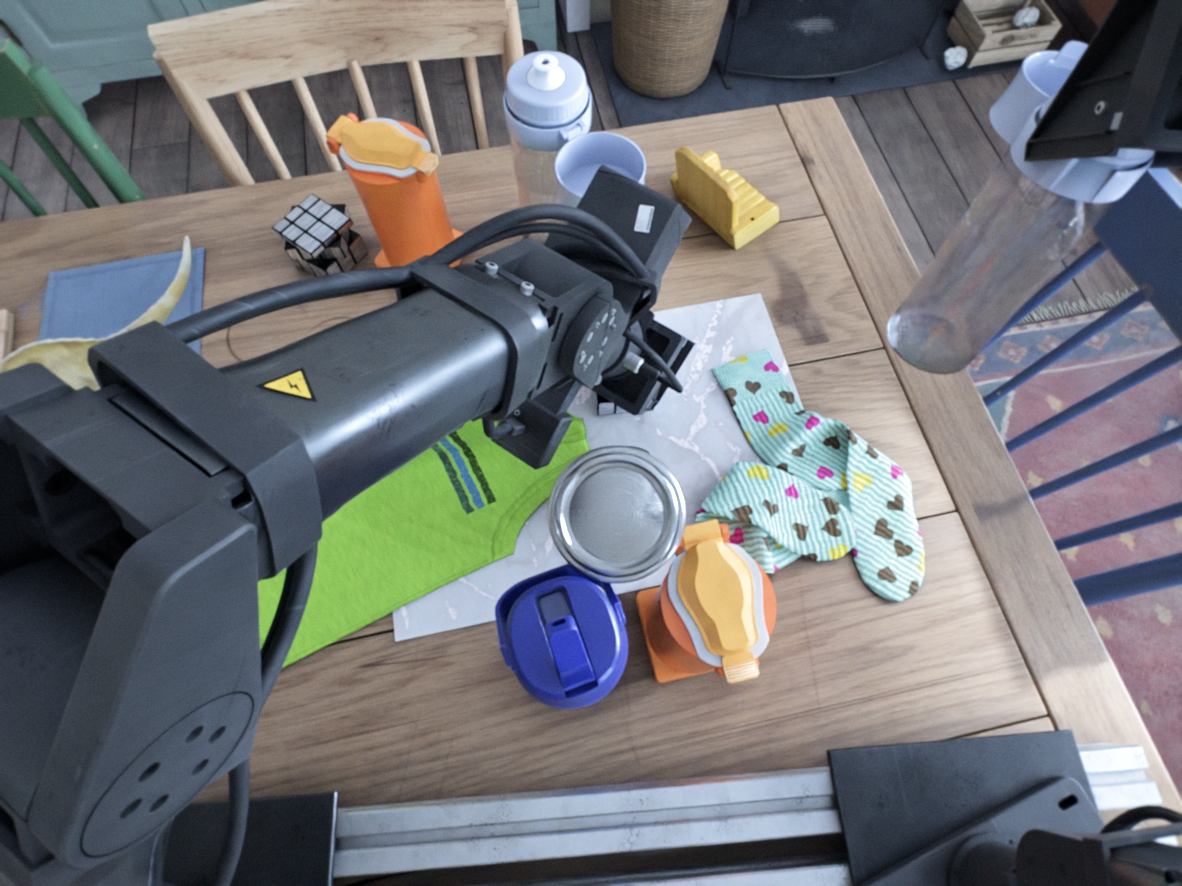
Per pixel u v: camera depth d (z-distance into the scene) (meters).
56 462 0.173
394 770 0.515
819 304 0.688
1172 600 1.303
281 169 0.828
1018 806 0.456
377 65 1.905
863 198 0.745
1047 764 0.476
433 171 0.574
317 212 0.660
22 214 1.683
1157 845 0.321
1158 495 1.389
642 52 1.721
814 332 0.675
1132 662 1.257
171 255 0.708
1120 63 0.322
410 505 0.594
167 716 0.176
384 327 0.254
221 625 0.175
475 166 0.762
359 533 0.585
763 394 0.640
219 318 0.212
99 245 0.715
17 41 1.594
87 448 0.169
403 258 0.652
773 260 0.710
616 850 0.459
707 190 0.669
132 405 0.183
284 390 0.210
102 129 1.801
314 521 0.209
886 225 0.730
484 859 0.456
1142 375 0.643
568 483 0.339
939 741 0.482
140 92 1.858
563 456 0.614
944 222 1.685
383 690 0.538
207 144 0.770
